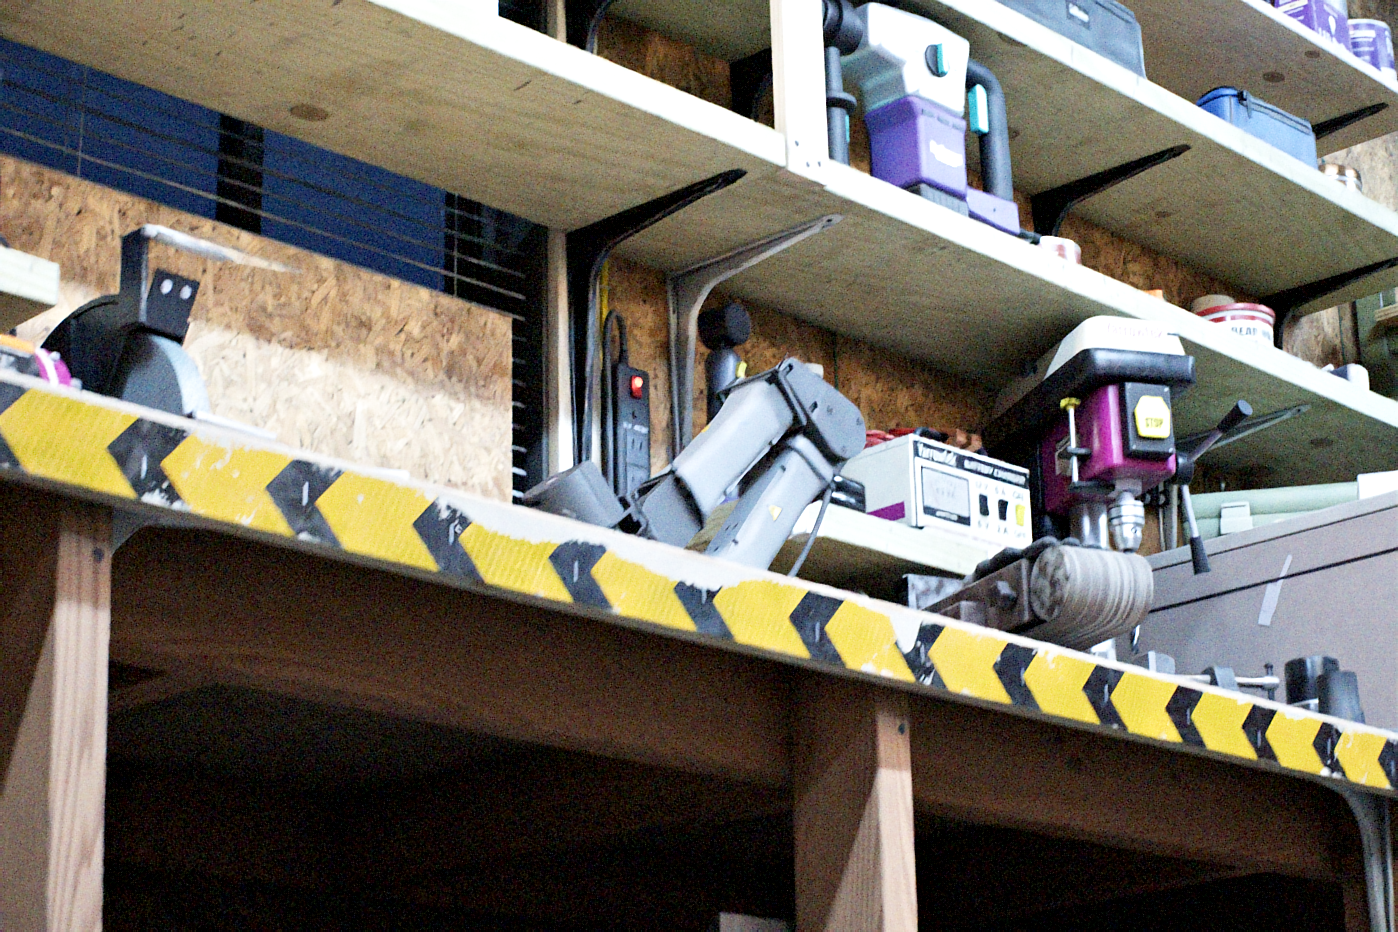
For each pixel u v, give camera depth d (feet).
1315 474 13.063
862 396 11.157
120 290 7.013
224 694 7.246
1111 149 11.896
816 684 6.937
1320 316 14.046
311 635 5.940
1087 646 9.562
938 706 7.423
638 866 9.473
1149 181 12.229
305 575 5.966
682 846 9.499
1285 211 12.573
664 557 6.214
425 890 8.769
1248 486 13.141
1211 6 12.372
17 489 5.322
